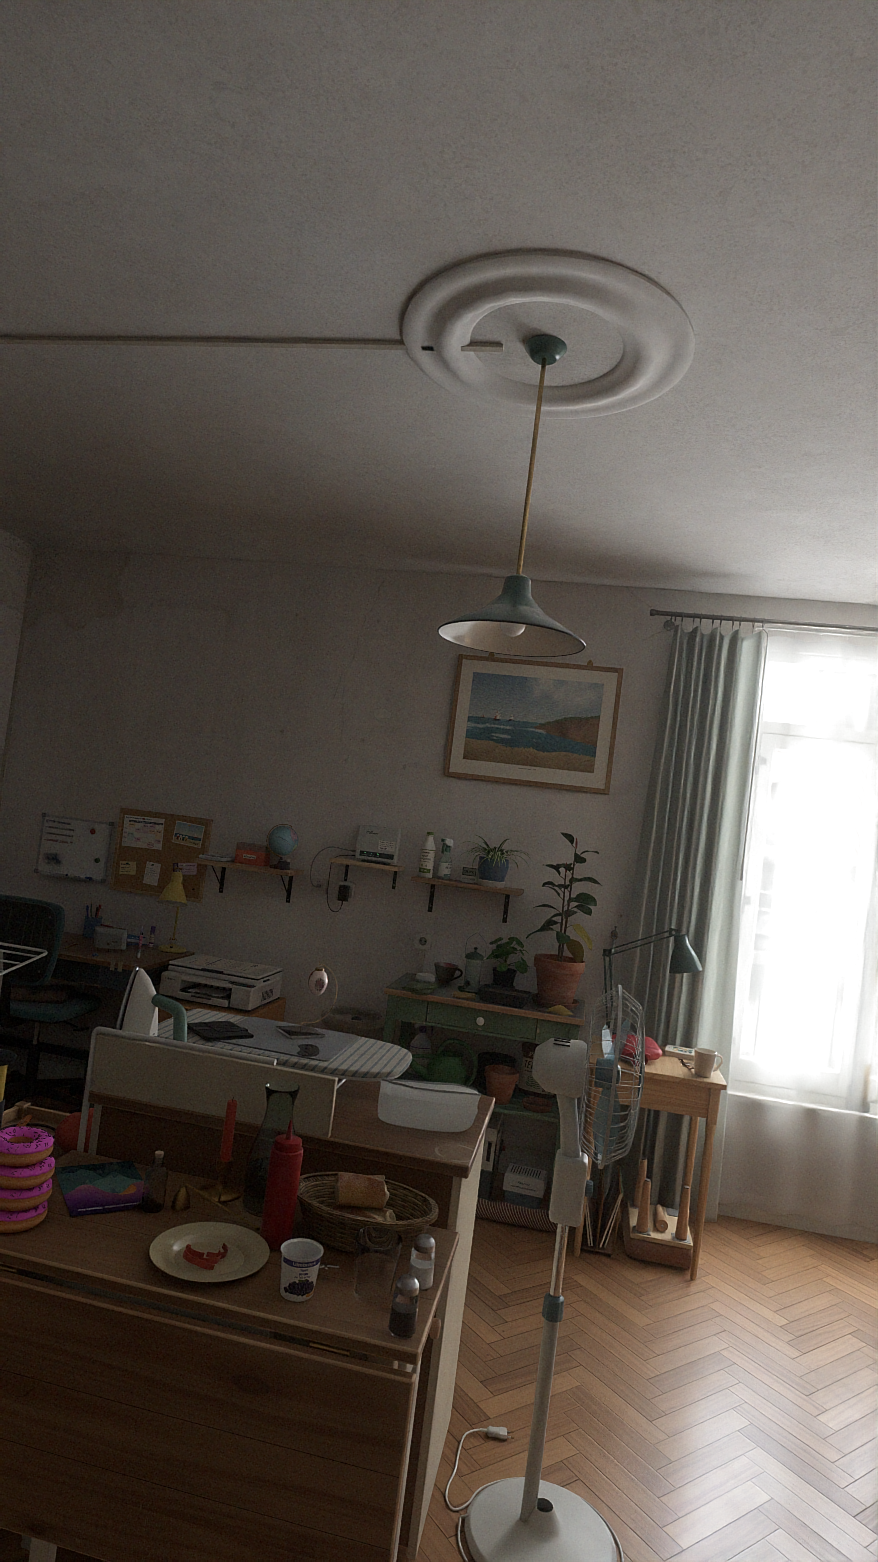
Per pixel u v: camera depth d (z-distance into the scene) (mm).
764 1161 3605
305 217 1682
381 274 1834
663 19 1181
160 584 4255
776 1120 3535
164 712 4209
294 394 2425
